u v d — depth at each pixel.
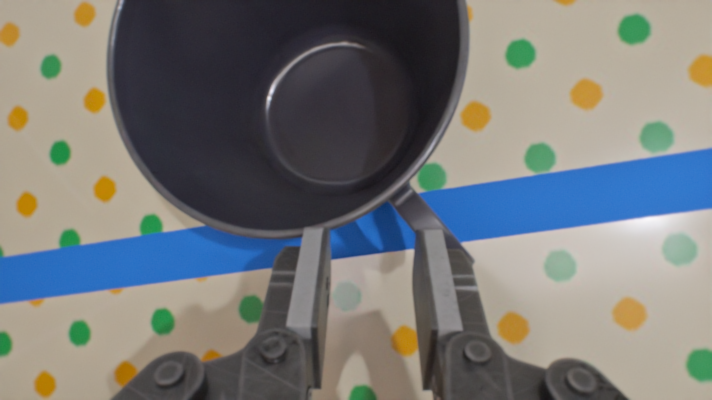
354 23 0.220
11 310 0.265
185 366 0.089
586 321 0.211
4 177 0.270
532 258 0.217
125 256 0.253
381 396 0.226
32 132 0.268
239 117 0.220
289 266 0.120
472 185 0.223
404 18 0.192
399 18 0.196
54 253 0.261
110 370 0.252
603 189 0.212
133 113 0.162
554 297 0.214
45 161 0.265
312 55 0.232
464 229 0.222
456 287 0.115
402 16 0.192
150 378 0.087
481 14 0.226
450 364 0.091
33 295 0.262
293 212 0.177
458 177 0.224
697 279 0.204
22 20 0.273
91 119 0.261
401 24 0.198
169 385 0.085
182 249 0.248
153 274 0.250
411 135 0.219
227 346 0.241
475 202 0.222
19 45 0.272
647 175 0.209
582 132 0.215
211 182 0.176
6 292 0.265
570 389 0.087
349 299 0.231
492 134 0.222
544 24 0.221
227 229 0.147
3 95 0.272
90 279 0.256
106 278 0.255
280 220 0.161
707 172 0.205
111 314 0.253
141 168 0.153
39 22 0.270
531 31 0.221
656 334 0.206
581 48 0.217
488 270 0.220
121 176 0.256
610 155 0.213
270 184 0.210
